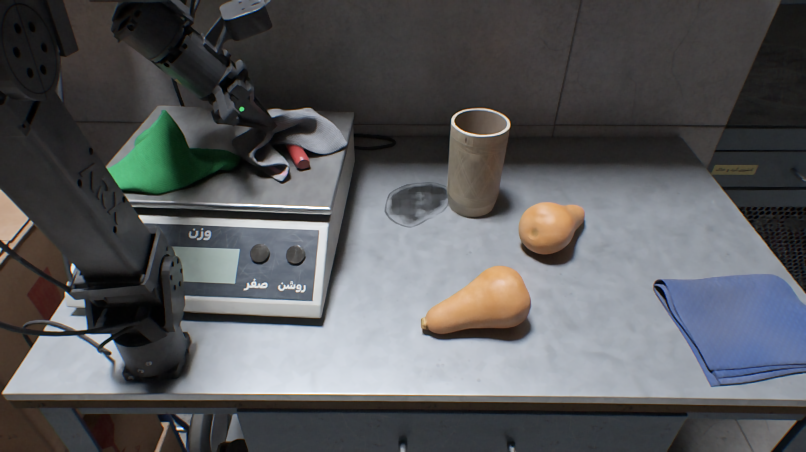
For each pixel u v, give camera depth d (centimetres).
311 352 59.3
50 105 36.0
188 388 55.8
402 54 86.3
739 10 81.9
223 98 59.7
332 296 65.6
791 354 58.6
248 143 69.3
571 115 92.9
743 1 81.1
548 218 67.5
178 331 56.0
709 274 68.8
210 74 60.4
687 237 74.3
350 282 67.5
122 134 95.8
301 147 70.3
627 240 73.8
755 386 56.3
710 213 78.4
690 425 146.9
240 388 55.8
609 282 67.7
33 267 44.0
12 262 66.8
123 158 67.7
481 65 87.3
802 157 115.3
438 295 65.8
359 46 85.5
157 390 55.6
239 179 67.3
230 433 122.6
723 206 79.7
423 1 81.2
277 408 57.6
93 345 60.0
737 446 142.4
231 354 59.0
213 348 59.6
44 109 35.3
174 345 55.5
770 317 62.6
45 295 72.9
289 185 66.4
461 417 57.7
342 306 64.4
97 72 88.6
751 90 122.8
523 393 55.4
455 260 70.6
